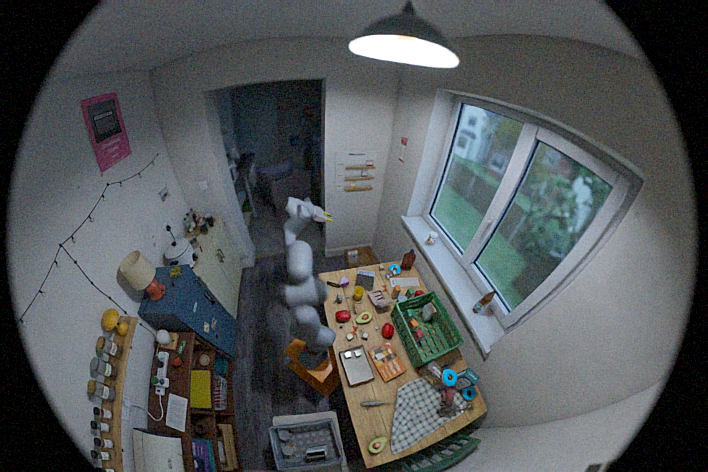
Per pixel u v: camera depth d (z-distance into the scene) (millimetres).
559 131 462
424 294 1172
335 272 1477
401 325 1178
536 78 381
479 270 1116
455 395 811
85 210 388
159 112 904
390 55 480
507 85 521
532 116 566
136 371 529
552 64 288
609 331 233
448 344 1054
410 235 1636
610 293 258
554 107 368
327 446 753
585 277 364
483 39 505
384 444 617
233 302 1743
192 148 1232
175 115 990
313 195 3728
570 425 210
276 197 2739
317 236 2856
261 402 1207
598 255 316
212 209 1674
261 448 888
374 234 2517
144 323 752
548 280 613
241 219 2091
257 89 3170
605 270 286
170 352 779
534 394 475
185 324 879
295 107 3695
